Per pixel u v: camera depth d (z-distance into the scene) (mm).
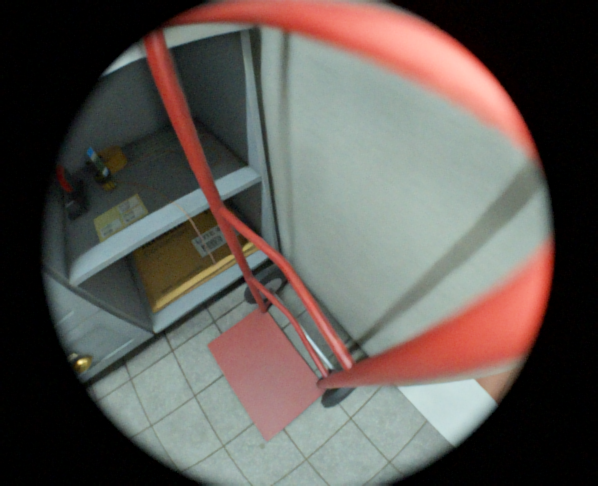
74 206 533
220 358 826
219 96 568
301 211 635
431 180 280
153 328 779
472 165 228
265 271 820
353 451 655
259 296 771
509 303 50
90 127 637
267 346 851
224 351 841
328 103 347
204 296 852
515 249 231
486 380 749
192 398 749
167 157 699
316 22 65
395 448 651
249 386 772
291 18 74
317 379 783
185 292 852
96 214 563
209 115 709
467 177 240
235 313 932
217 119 670
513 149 184
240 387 770
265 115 514
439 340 81
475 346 62
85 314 515
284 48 348
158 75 215
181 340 867
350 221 474
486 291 292
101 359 673
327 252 642
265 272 818
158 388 762
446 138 236
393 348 132
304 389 765
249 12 95
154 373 791
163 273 878
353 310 715
